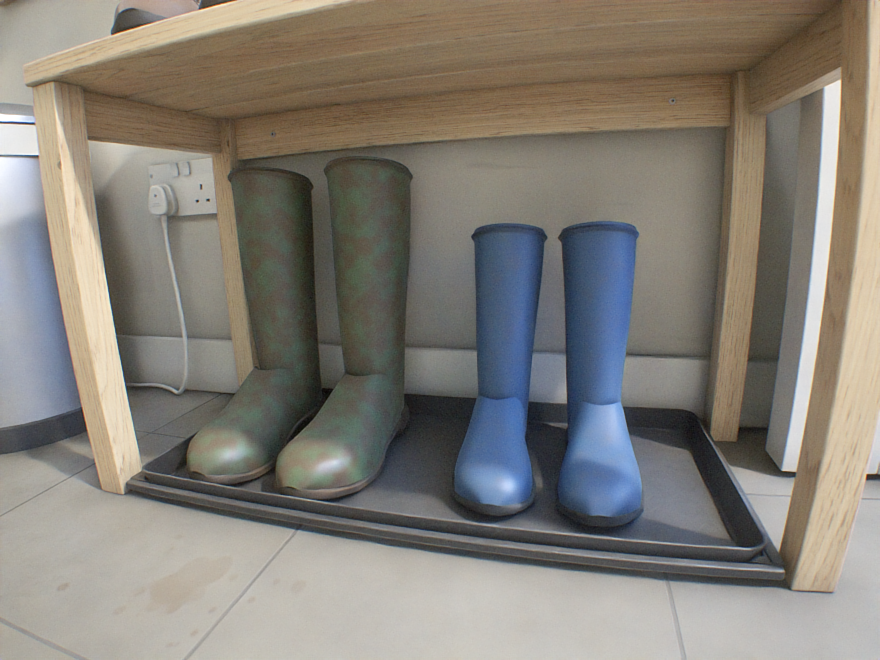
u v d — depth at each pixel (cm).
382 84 54.7
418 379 72.8
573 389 54.6
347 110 63.7
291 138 66.7
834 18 31.3
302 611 35.5
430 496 50.3
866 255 28.1
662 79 53.2
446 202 67.1
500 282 52.6
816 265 44.4
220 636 33.0
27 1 78.8
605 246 48.8
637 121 54.9
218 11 35.3
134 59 39.4
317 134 65.5
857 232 28.0
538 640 32.2
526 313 53.9
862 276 28.4
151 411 76.0
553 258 65.0
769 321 59.4
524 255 51.9
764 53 43.4
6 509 47.8
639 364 63.8
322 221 72.7
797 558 33.7
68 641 31.5
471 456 49.3
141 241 82.7
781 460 49.6
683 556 37.3
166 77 45.6
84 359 48.2
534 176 63.3
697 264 60.4
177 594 37.0
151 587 37.6
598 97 55.4
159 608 35.4
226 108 61.1
